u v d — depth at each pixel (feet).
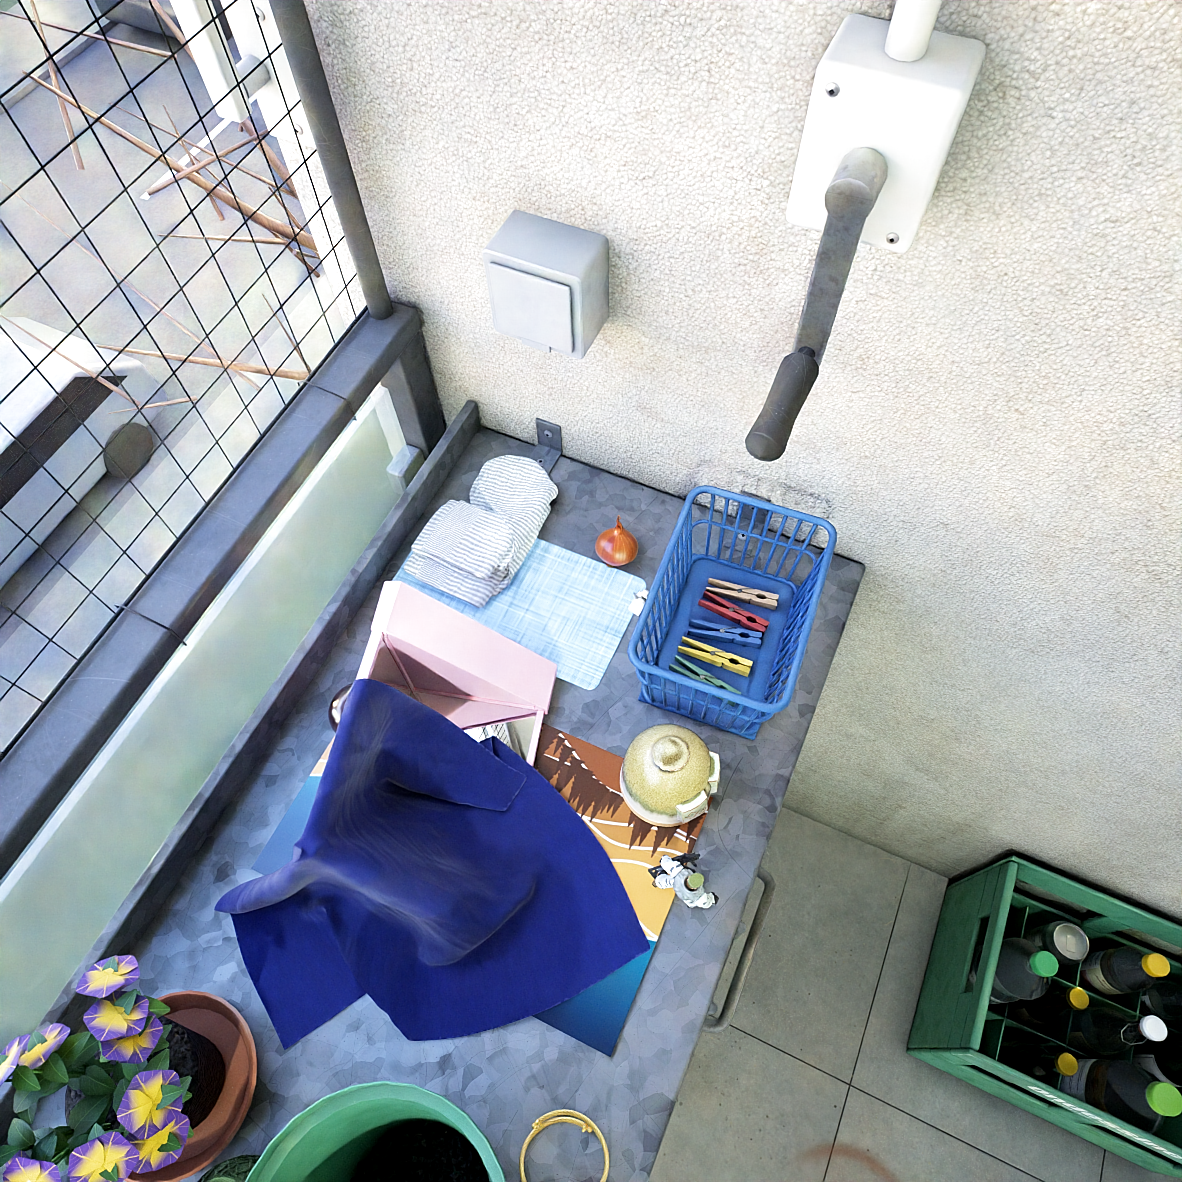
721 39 1.675
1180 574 2.311
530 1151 2.083
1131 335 1.812
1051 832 3.985
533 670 2.577
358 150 2.330
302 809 2.491
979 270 1.839
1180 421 1.930
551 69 1.884
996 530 2.479
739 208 1.968
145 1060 1.806
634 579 2.849
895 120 1.475
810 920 5.030
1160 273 1.681
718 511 3.005
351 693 2.174
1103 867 4.055
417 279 2.671
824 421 2.415
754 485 2.795
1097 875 4.160
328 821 2.043
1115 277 1.726
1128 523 2.242
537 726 2.565
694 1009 2.226
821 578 2.431
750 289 2.146
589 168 2.055
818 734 4.210
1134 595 2.454
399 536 2.894
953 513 2.498
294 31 1.942
